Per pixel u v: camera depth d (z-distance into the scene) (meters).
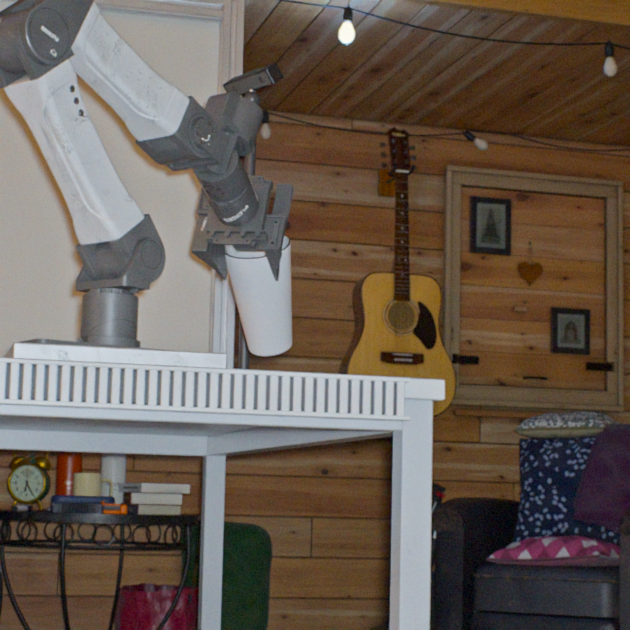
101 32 1.599
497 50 4.469
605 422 4.714
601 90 4.867
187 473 4.984
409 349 5.036
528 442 4.667
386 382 1.537
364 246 5.254
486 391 5.296
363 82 4.842
